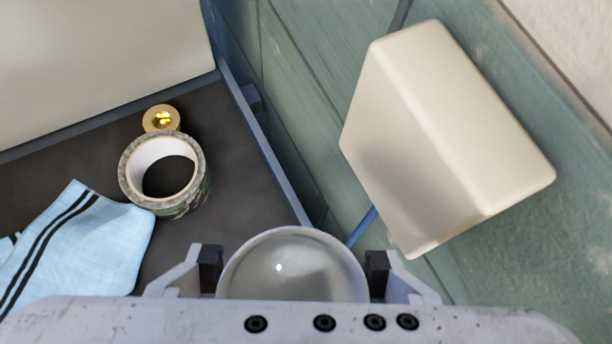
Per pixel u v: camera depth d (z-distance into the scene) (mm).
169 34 494
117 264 480
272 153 551
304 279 225
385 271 188
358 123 254
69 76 477
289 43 456
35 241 488
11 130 507
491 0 179
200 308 147
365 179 284
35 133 532
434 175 196
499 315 153
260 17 517
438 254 335
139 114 575
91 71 486
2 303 467
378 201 279
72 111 529
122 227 482
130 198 484
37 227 498
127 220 484
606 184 166
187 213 519
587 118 161
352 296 199
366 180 283
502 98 198
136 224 485
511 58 183
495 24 183
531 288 240
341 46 337
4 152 546
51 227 494
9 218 512
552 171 180
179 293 166
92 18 425
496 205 173
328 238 186
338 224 600
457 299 338
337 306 153
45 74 458
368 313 150
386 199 265
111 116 574
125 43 474
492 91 194
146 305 147
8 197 521
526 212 216
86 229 479
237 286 208
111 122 568
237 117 582
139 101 585
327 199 597
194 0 468
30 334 133
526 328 147
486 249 267
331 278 218
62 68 462
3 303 467
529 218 216
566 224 194
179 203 478
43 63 444
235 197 538
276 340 137
